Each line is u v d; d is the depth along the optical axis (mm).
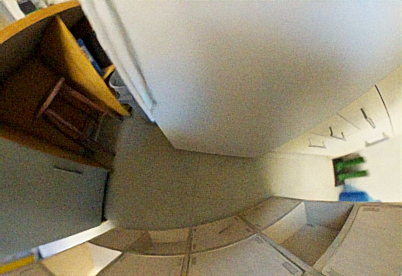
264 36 75
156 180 621
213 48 110
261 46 89
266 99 175
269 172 619
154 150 704
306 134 292
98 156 676
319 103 125
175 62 138
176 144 566
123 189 582
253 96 178
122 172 633
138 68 148
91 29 281
